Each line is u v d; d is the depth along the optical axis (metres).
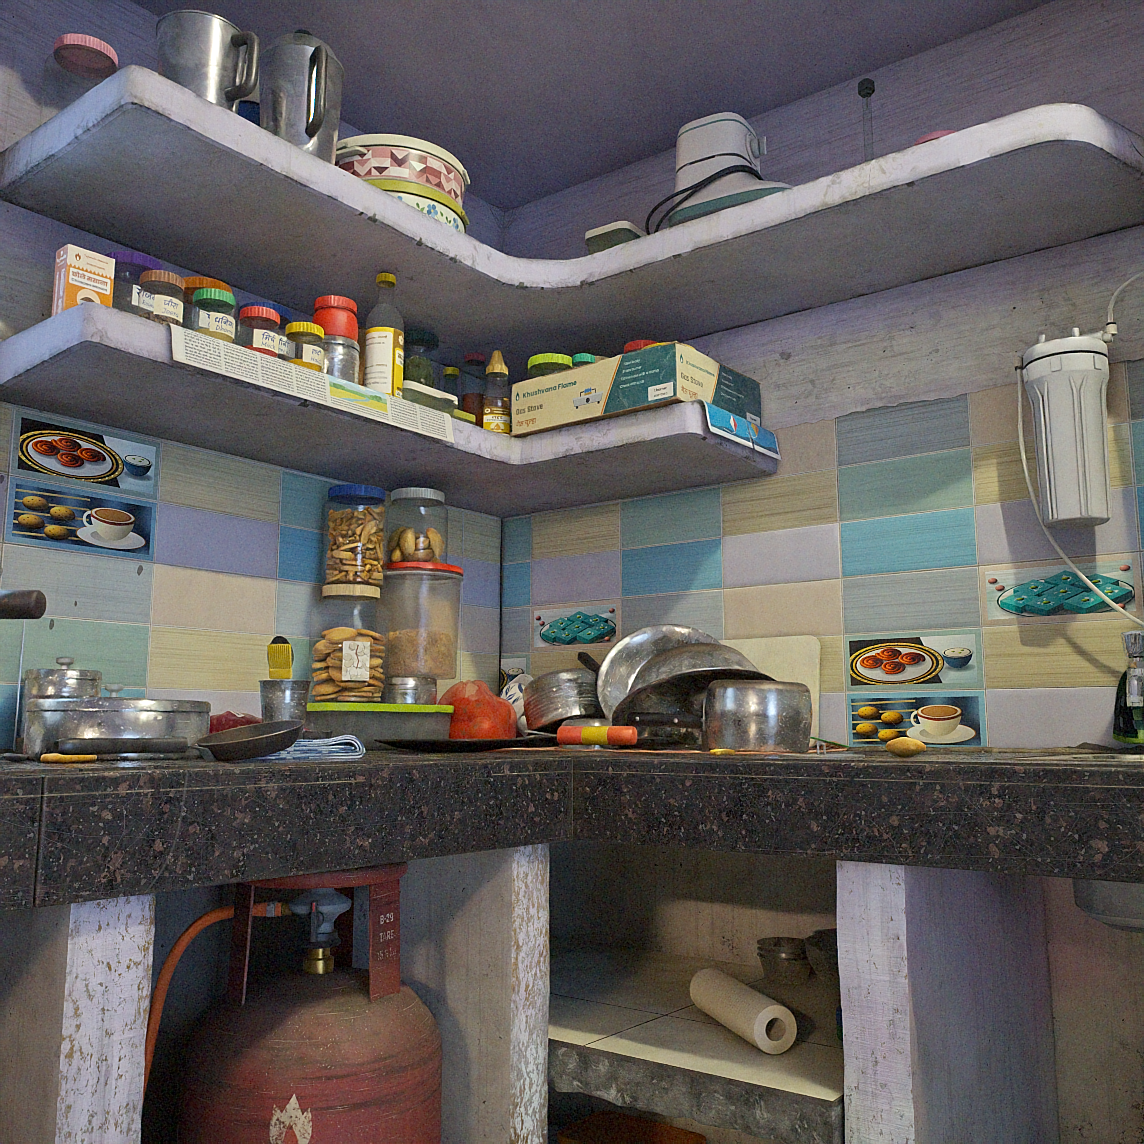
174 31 1.545
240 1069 1.208
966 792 1.175
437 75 2.018
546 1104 1.428
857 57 1.965
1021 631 1.712
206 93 1.543
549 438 1.984
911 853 1.203
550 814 1.454
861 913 1.247
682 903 2.037
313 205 1.654
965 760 1.246
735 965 1.933
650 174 2.298
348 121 2.171
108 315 1.404
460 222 1.954
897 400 1.884
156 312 1.491
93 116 1.434
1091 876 1.090
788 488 1.995
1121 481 1.649
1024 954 1.541
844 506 1.922
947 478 1.814
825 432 1.963
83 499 1.656
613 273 1.915
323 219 1.696
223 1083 1.210
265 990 1.305
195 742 1.194
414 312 2.058
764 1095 1.279
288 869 1.115
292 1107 1.188
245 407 1.646
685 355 1.835
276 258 1.824
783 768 1.310
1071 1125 1.595
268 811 1.102
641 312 2.061
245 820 1.080
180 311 1.517
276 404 1.640
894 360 1.909
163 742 1.123
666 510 2.155
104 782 0.968
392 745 1.719
